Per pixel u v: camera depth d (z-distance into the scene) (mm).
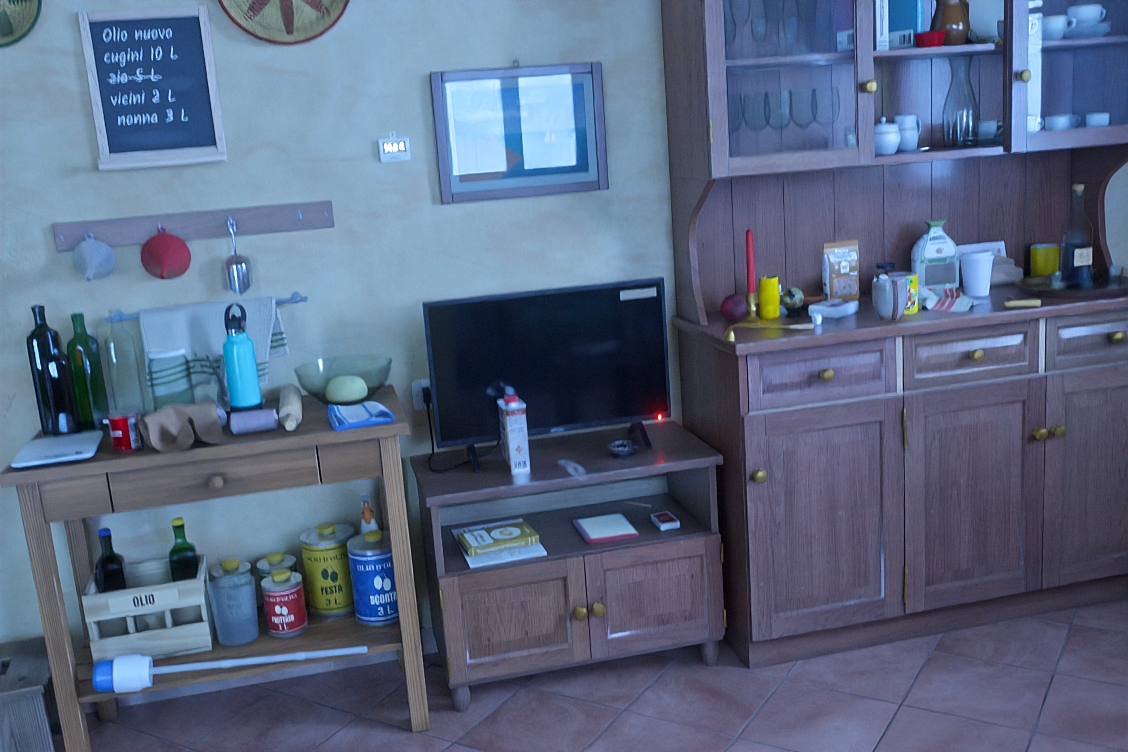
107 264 2733
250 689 3035
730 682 2882
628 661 3035
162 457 2460
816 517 2842
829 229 3201
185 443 2489
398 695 2942
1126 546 3097
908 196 3239
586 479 2739
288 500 2998
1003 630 3051
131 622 2707
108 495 2472
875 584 2928
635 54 2984
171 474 2492
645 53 2990
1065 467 3000
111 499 2486
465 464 2901
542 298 2846
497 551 2842
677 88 2919
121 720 2917
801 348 2759
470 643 2769
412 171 2907
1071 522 3034
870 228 3231
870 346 2803
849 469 2838
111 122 2708
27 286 2743
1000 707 2667
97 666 2529
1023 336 2911
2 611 2879
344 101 2833
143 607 2682
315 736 2768
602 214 3048
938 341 2847
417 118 2884
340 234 2895
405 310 2973
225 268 2807
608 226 3059
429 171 2917
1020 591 3035
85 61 2662
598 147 2987
